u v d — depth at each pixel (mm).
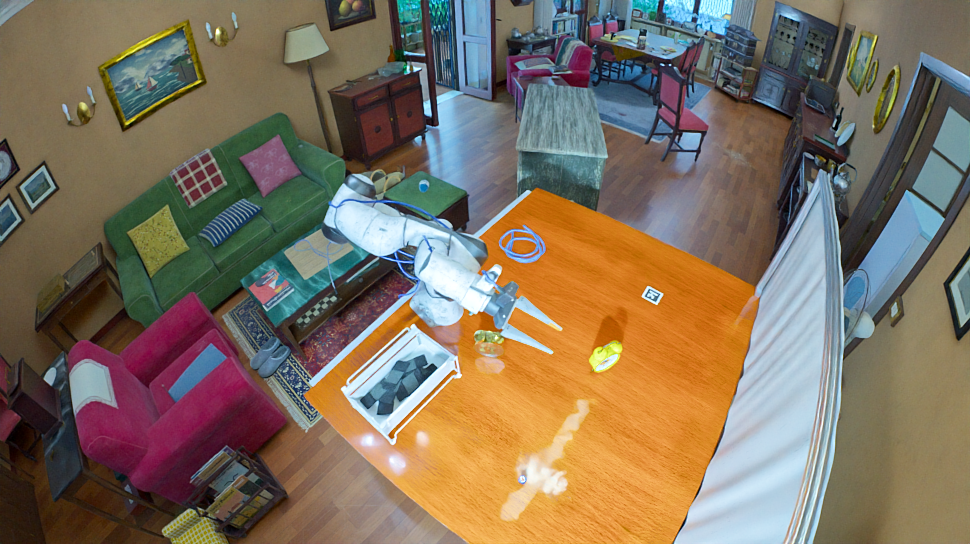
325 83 3298
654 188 3529
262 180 2782
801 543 358
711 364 1334
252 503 1498
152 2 1585
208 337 1901
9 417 1155
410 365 1299
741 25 5063
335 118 3584
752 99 5811
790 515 458
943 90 981
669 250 1766
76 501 849
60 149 1497
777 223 3204
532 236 1838
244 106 2752
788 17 4203
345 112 3397
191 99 2312
